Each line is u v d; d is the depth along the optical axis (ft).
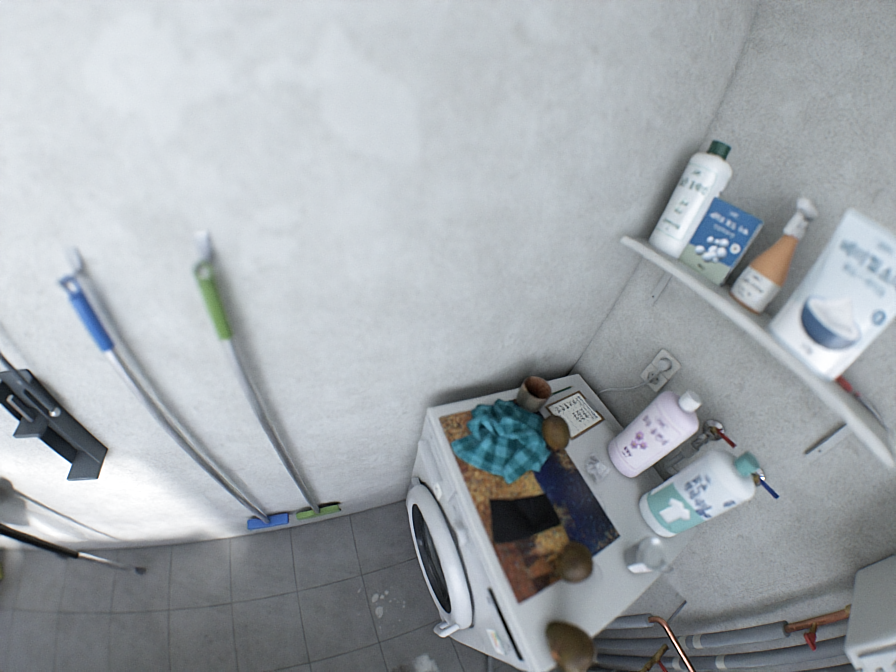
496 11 0.861
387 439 2.841
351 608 3.075
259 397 1.788
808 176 1.120
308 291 1.444
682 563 2.049
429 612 3.251
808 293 0.953
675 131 1.577
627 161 1.631
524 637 1.181
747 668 1.196
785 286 1.391
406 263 1.574
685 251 1.748
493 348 2.459
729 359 1.804
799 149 1.122
